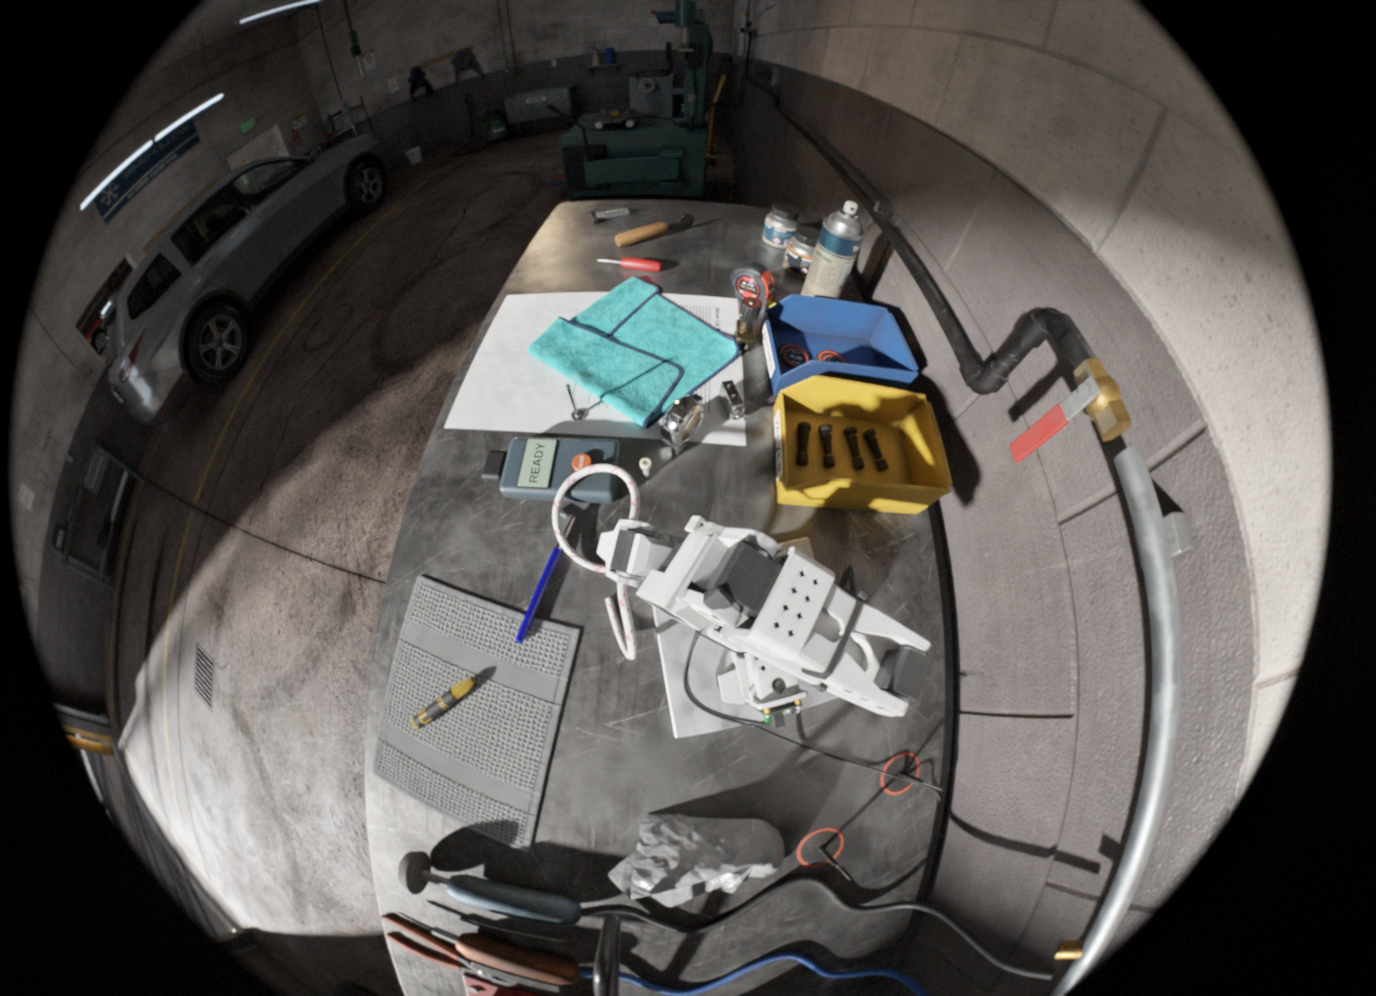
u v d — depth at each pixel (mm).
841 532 414
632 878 204
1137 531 116
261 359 1842
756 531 194
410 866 171
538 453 424
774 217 649
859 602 187
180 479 1298
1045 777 151
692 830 245
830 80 660
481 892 176
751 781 287
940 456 380
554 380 513
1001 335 328
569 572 391
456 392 506
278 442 1459
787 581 178
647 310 581
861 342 562
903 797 259
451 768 275
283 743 741
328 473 1375
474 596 373
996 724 253
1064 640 202
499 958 122
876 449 450
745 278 559
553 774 287
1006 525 322
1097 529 189
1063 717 167
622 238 659
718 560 213
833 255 481
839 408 471
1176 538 85
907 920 155
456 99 3343
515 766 285
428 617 354
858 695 170
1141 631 114
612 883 224
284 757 707
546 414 486
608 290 611
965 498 405
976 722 286
